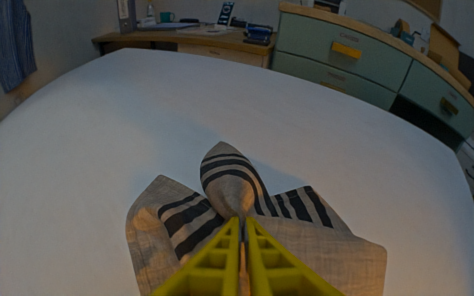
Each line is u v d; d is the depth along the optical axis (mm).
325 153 226
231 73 408
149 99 296
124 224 136
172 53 531
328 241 93
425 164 227
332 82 519
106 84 345
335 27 410
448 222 132
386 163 221
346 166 211
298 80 418
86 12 725
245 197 100
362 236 141
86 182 160
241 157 159
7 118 235
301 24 450
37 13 383
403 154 242
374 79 442
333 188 184
